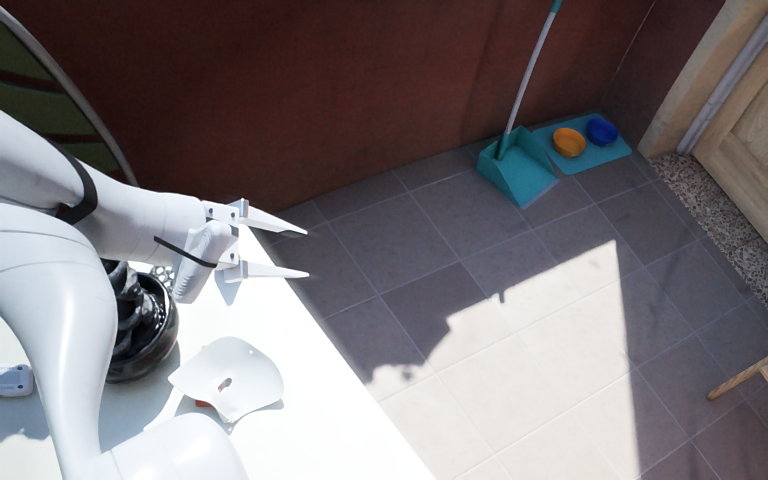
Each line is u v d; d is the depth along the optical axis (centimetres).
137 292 87.4
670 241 252.9
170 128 137.4
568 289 228.4
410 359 199.3
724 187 271.7
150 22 120.1
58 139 127.5
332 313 195.7
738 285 257.4
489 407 202.9
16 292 34.8
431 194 222.5
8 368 91.6
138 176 142.8
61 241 37.2
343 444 108.9
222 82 135.9
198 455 33.4
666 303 241.5
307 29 137.8
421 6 153.6
